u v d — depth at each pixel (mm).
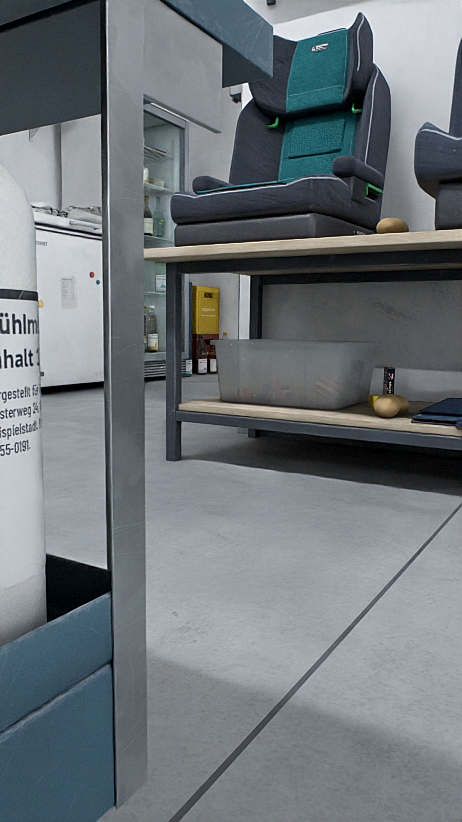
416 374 1762
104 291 309
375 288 1795
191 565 925
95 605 288
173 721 557
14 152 3640
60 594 343
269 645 694
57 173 3927
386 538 1053
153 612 771
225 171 4704
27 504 272
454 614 774
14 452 263
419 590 844
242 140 1693
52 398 2996
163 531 1076
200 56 326
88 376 3328
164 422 2293
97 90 412
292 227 1329
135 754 319
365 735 541
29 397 269
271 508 1221
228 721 558
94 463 1599
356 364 1848
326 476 1490
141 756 324
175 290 1573
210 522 1129
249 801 463
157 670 640
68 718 278
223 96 4644
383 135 1555
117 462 290
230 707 579
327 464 1621
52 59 364
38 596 284
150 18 291
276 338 1971
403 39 1681
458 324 1691
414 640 708
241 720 560
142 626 316
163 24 299
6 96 424
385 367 1692
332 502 1268
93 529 1082
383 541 1038
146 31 289
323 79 1637
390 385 1651
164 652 676
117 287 281
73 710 281
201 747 523
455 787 479
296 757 512
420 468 1586
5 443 258
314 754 516
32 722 260
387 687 614
